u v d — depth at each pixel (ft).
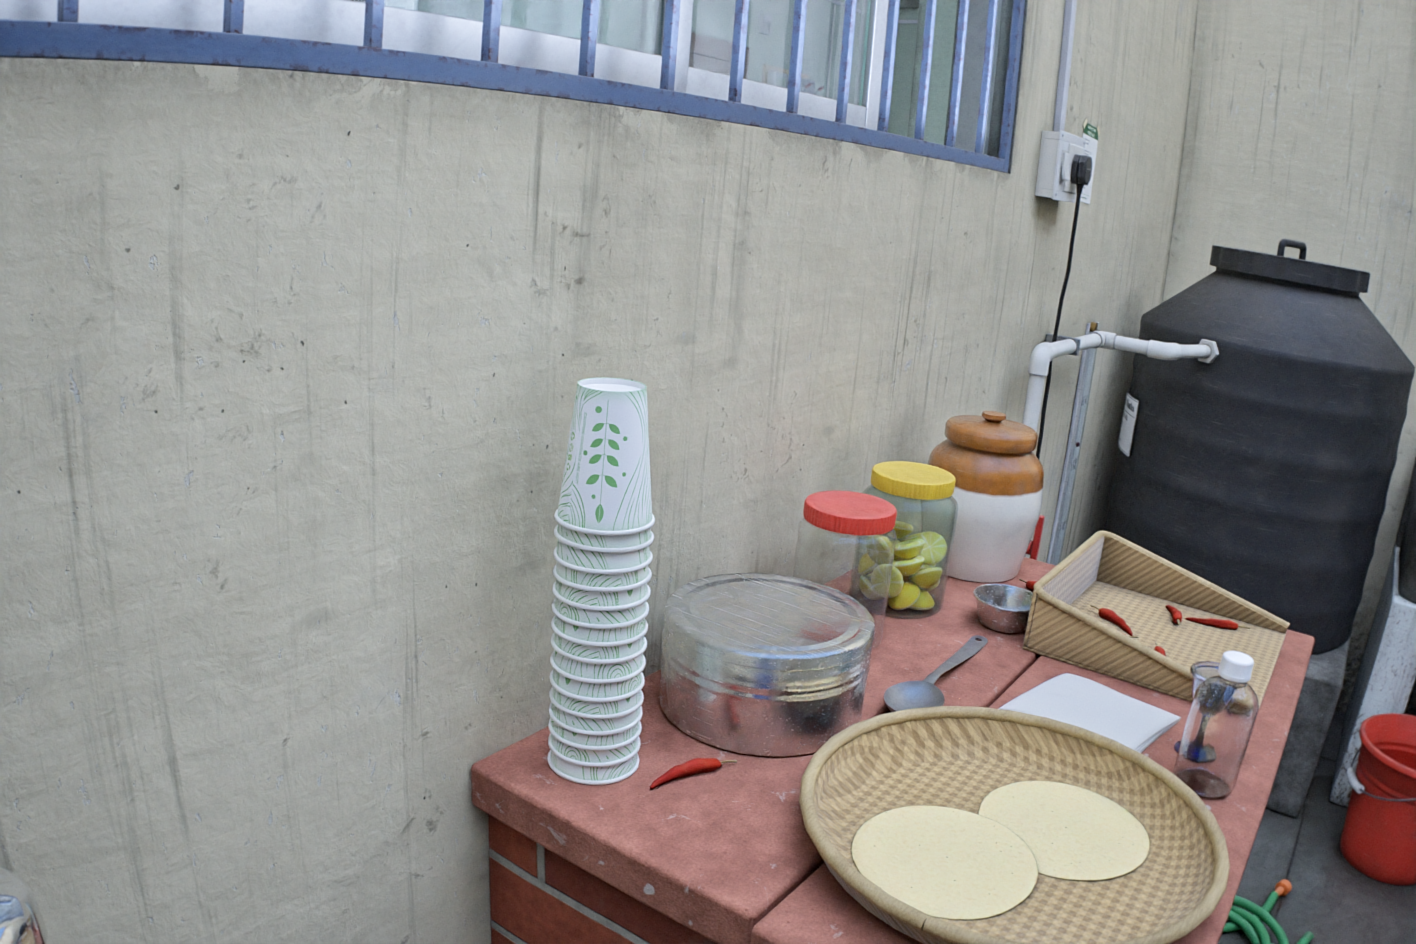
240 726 2.234
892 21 3.907
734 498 3.712
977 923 2.340
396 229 2.274
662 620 3.525
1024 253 5.562
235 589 2.152
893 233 4.232
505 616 2.885
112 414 1.832
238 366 2.036
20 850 1.826
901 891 2.444
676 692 3.143
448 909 2.962
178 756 2.112
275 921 2.423
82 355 1.754
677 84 3.157
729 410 3.553
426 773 2.763
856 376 4.259
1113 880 2.510
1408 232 7.400
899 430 4.731
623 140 2.802
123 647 1.954
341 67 2.056
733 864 2.541
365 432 2.347
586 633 2.707
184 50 1.765
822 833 2.467
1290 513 6.554
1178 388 6.936
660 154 2.943
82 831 1.942
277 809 2.367
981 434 4.408
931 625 4.077
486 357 2.598
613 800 2.774
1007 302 5.506
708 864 2.534
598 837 2.620
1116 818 2.783
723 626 3.120
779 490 3.961
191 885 2.196
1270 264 6.660
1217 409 6.692
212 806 2.209
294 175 2.026
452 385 2.529
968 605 4.304
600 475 2.588
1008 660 3.807
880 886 2.460
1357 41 7.289
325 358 2.207
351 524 2.375
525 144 2.519
